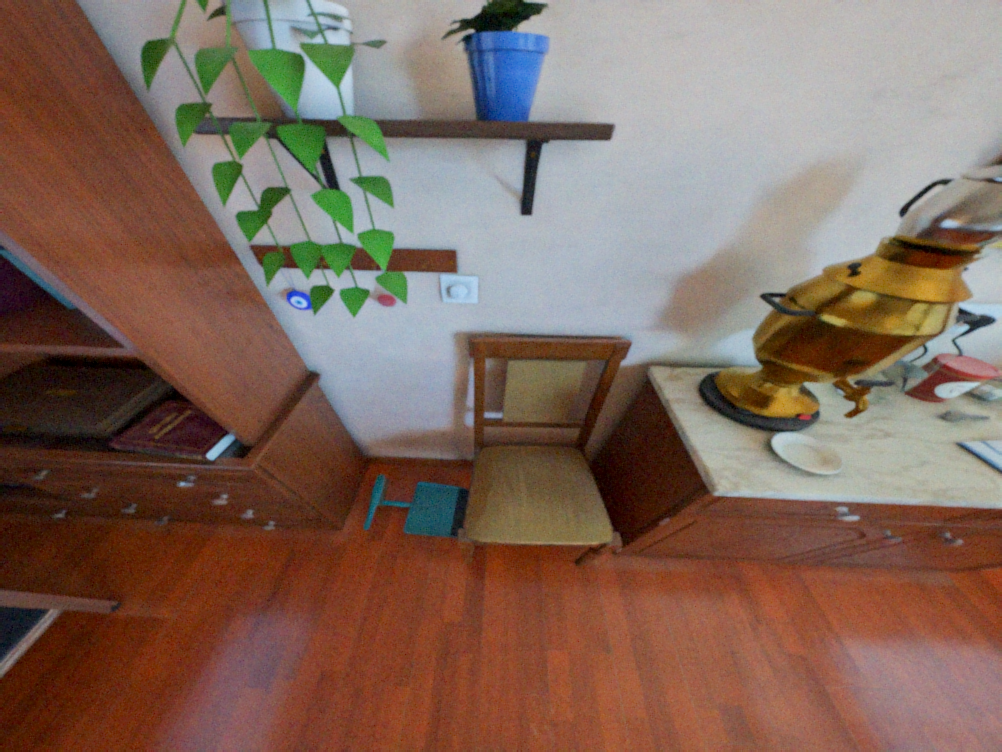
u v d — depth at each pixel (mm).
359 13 431
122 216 487
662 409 868
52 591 1127
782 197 581
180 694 931
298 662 988
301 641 1028
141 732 873
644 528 943
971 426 744
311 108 414
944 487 619
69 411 790
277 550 1241
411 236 670
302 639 1031
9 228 376
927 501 601
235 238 691
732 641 1040
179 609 1090
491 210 622
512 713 909
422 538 1282
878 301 501
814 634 1057
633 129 514
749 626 1071
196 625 1057
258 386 790
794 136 512
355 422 1280
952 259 454
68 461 805
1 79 363
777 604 1121
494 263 709
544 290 758
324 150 552
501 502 940
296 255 479
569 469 1032
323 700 925
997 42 425
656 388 865
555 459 1061
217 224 649
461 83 481
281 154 564
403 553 1238
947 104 474
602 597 1131
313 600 1115
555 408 1002
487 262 708
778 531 848
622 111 497
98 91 449
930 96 468
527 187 583
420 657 1000
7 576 1161
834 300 534
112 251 477
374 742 864
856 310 516
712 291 739
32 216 394
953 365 751
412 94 493
